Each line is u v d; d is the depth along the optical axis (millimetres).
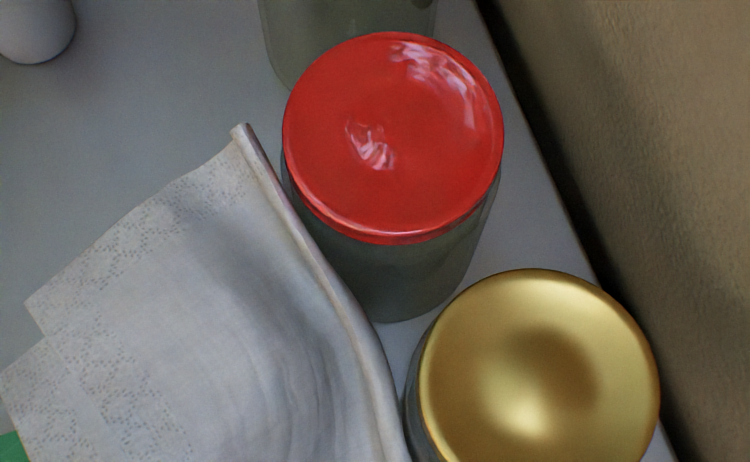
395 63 376
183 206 399
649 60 392
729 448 442
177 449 353
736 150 349
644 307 486
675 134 391
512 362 341
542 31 499
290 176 369
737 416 422
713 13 334
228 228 402
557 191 507
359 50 377
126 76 523
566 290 349
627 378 340
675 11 359
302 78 373
